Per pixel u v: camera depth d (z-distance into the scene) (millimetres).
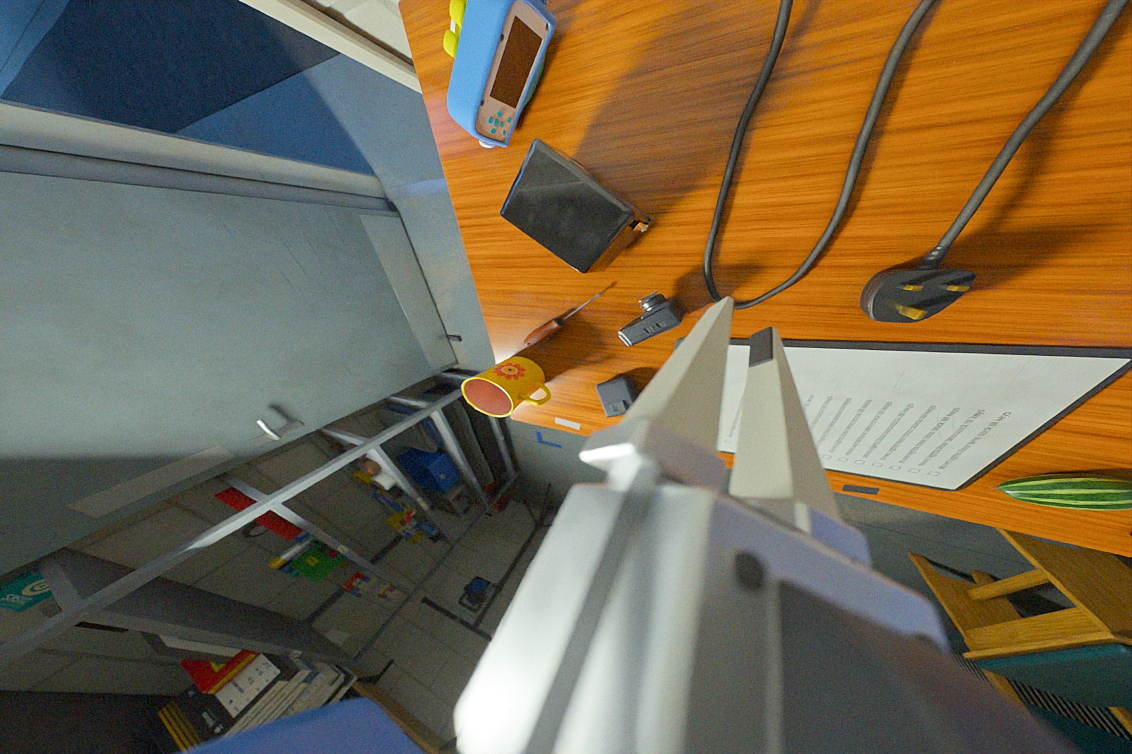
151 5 1148
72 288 678
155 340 800
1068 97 153
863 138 183
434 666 1882
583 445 1951
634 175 245
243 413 1000
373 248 1256
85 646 919
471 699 51
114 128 702
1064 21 141
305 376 1139
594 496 68
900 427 289
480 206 315
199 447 924
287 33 1022
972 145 173
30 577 742
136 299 758
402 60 313
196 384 887
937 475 306
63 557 780
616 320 340
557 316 369
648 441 58
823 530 68
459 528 2668
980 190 173
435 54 245
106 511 793
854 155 190
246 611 1180
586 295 334
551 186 211
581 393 443
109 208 696
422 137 1076
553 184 210
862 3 158
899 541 1429
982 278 206
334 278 1150
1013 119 163
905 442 297
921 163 184
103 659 959
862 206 206
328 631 1696
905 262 216
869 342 255
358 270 1222
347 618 1793
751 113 194
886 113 177
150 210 746
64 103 1748
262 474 1228
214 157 847
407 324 1490
